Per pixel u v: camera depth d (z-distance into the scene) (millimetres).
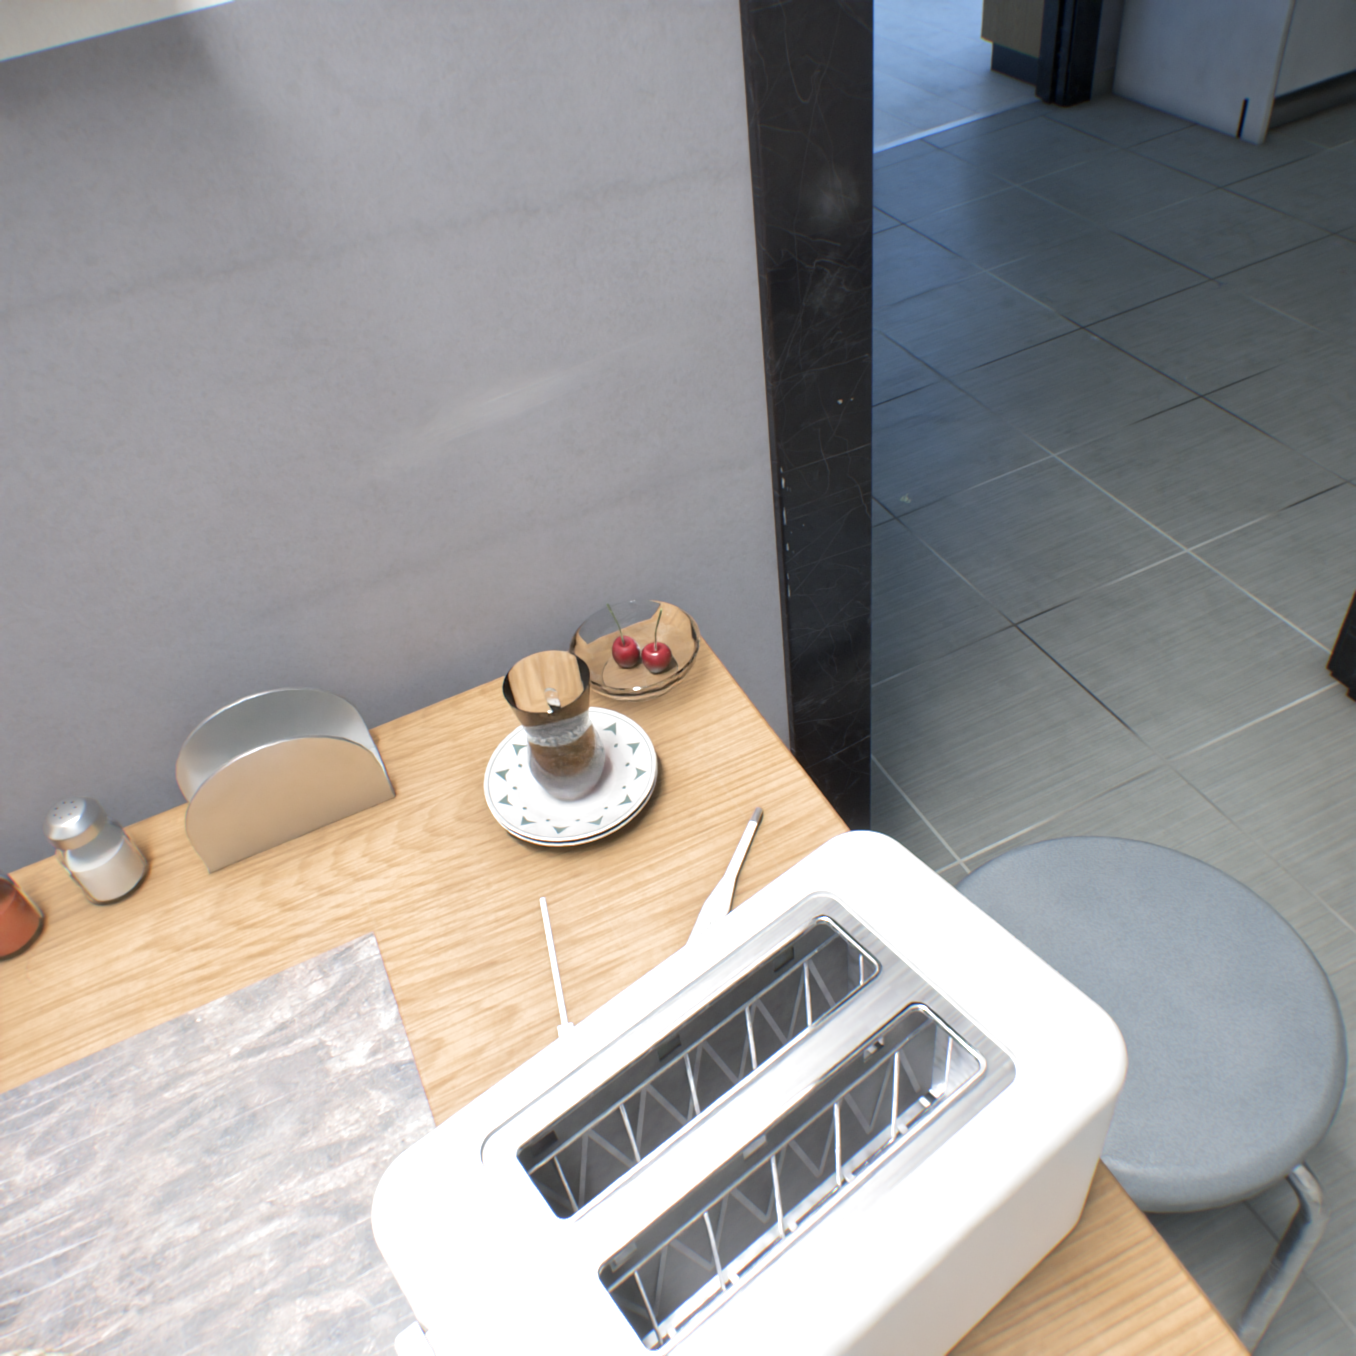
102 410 668
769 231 755
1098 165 3089
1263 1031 891
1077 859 1027
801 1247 407
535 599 882
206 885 771
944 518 2114
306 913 743
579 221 715
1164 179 2976
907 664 1862
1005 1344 517
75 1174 636
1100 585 1931
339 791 779
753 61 684
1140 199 2914
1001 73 3669
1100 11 3248
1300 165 2926
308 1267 582
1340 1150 1249
